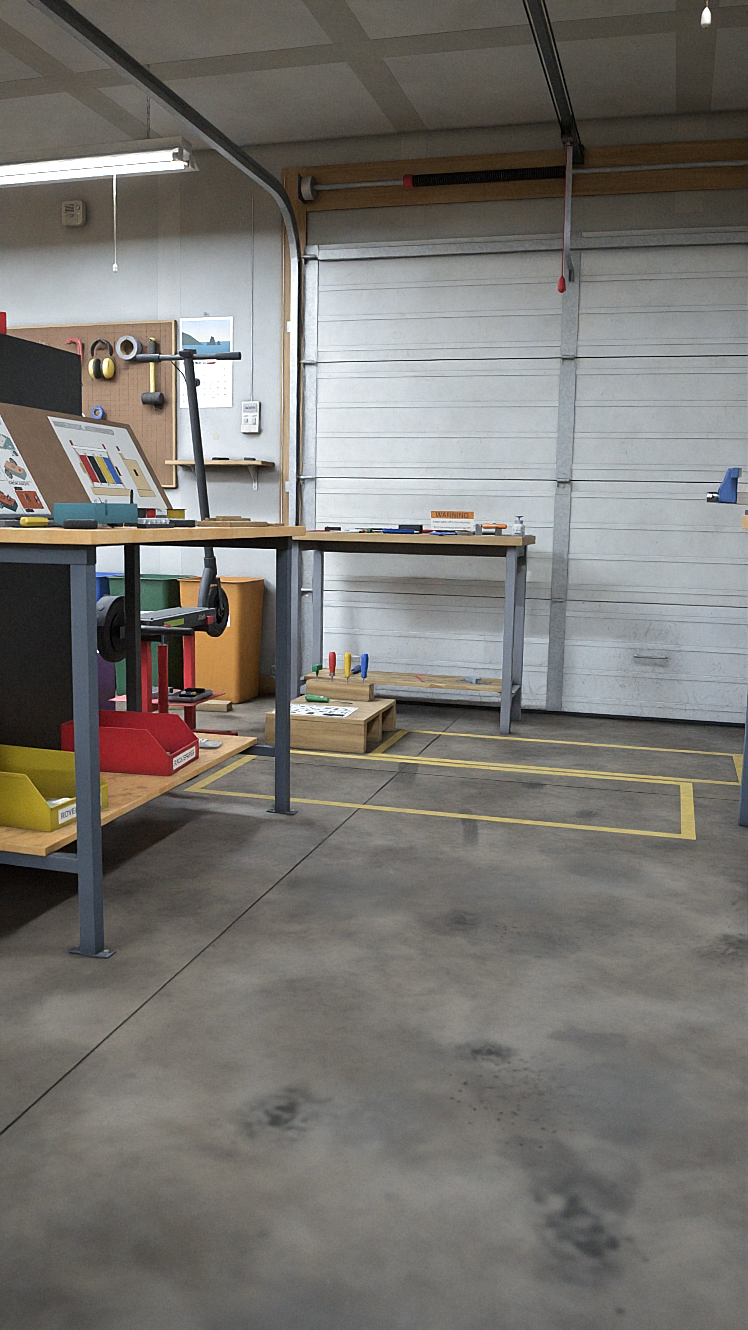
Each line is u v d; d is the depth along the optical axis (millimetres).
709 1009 1947
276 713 3138
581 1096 1645
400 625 4980
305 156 4858
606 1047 1801
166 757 2707
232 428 5139
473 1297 1208
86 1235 1299
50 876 2590
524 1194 1400
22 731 2910
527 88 4186
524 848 2889
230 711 4789
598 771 3786
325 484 4983
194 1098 1619
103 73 4101
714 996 2001
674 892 2564
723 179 4384
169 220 5078
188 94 4310
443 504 4845
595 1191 1408
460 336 4719
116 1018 1870
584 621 4746
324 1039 1813
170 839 2906
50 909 2376
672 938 2280
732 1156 1490
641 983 2055
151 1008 1912
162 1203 1366
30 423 2656
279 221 4934
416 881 2612
